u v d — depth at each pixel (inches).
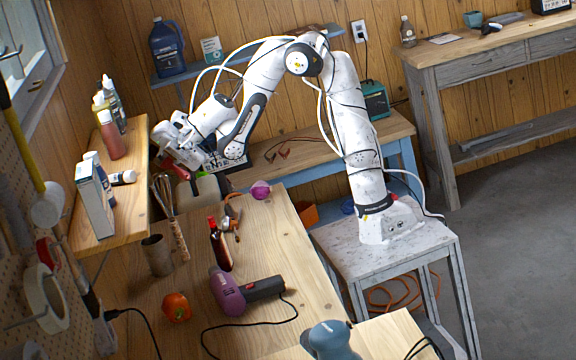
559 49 162.01
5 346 38.75
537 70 180.06
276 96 161.01
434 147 177.15
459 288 99.72
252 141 162.20
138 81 150.13
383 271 94.40
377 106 158.62
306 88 162.70
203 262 91.56
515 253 144.25
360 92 93.81
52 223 49.89
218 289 79.51
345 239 102.39
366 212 98.28
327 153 148.42
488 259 144.18
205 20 151.11
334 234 104.33
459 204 165.13
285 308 78.62
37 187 50.24
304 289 81.47
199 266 90.78
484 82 176.38
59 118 78.40
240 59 145.92
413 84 166.76
